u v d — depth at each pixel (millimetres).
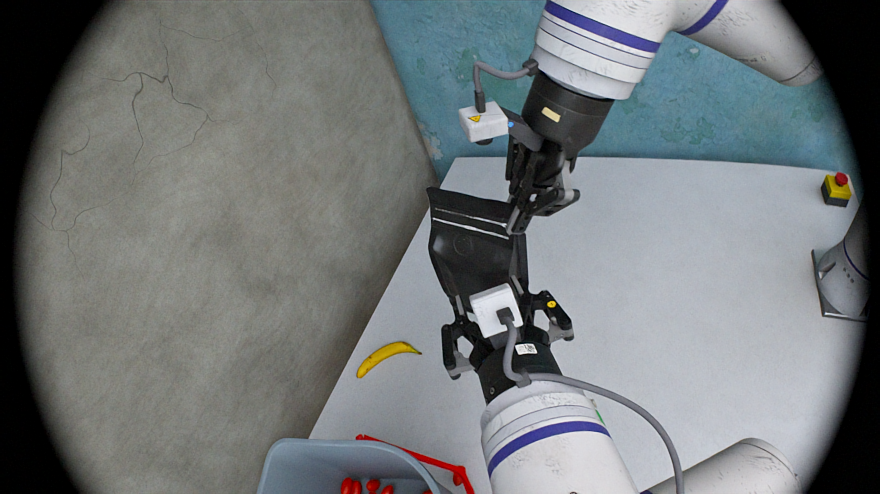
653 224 992
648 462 664
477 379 873
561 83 303
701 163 1071
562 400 271
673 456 260
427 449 806
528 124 336
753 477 266
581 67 275
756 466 272
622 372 784
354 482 774
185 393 747
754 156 1055
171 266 701
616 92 286
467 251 490
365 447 586
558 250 1033
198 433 779
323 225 1070
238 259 838
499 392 309
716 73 920
